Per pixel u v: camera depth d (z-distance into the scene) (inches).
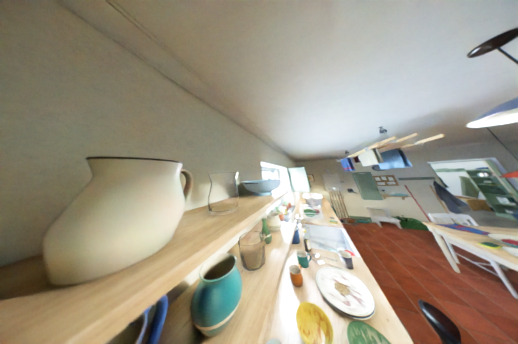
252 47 15.00
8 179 6.39
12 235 6.16
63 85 8.71
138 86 13.10
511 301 38.74
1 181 6.24
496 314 35.72
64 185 7.78
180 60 15.98
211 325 8.12
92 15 10.72
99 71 10.61
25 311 3.52
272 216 27.08
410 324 34.50
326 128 43.77
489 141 88.42
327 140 60.06
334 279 25.80
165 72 16.23
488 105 33.55
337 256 33.59
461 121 44.64
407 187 103.31
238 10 11.62
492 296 40.52
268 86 21.67
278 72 18.85
